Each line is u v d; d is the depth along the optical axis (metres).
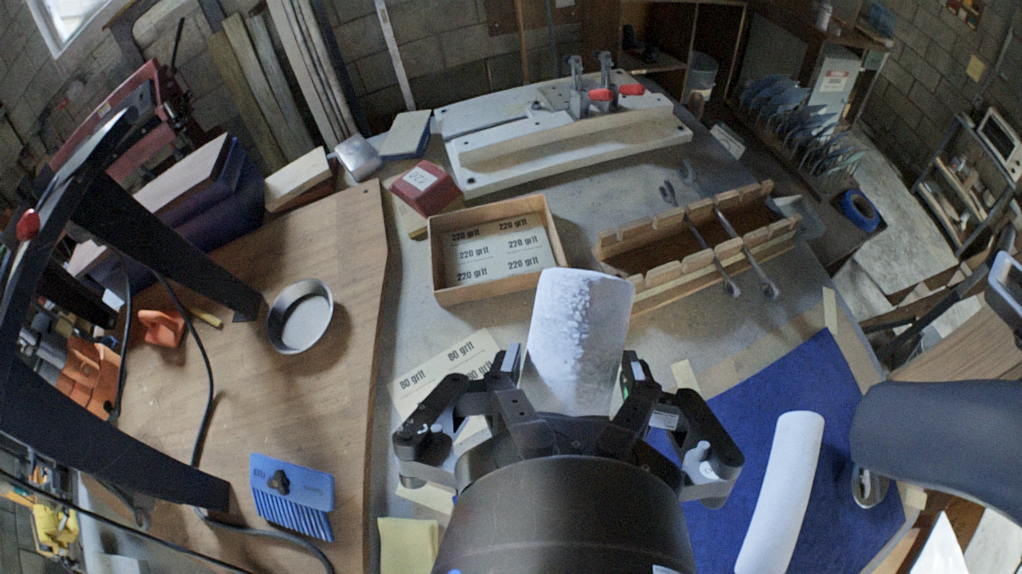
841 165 0.603
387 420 0.411
